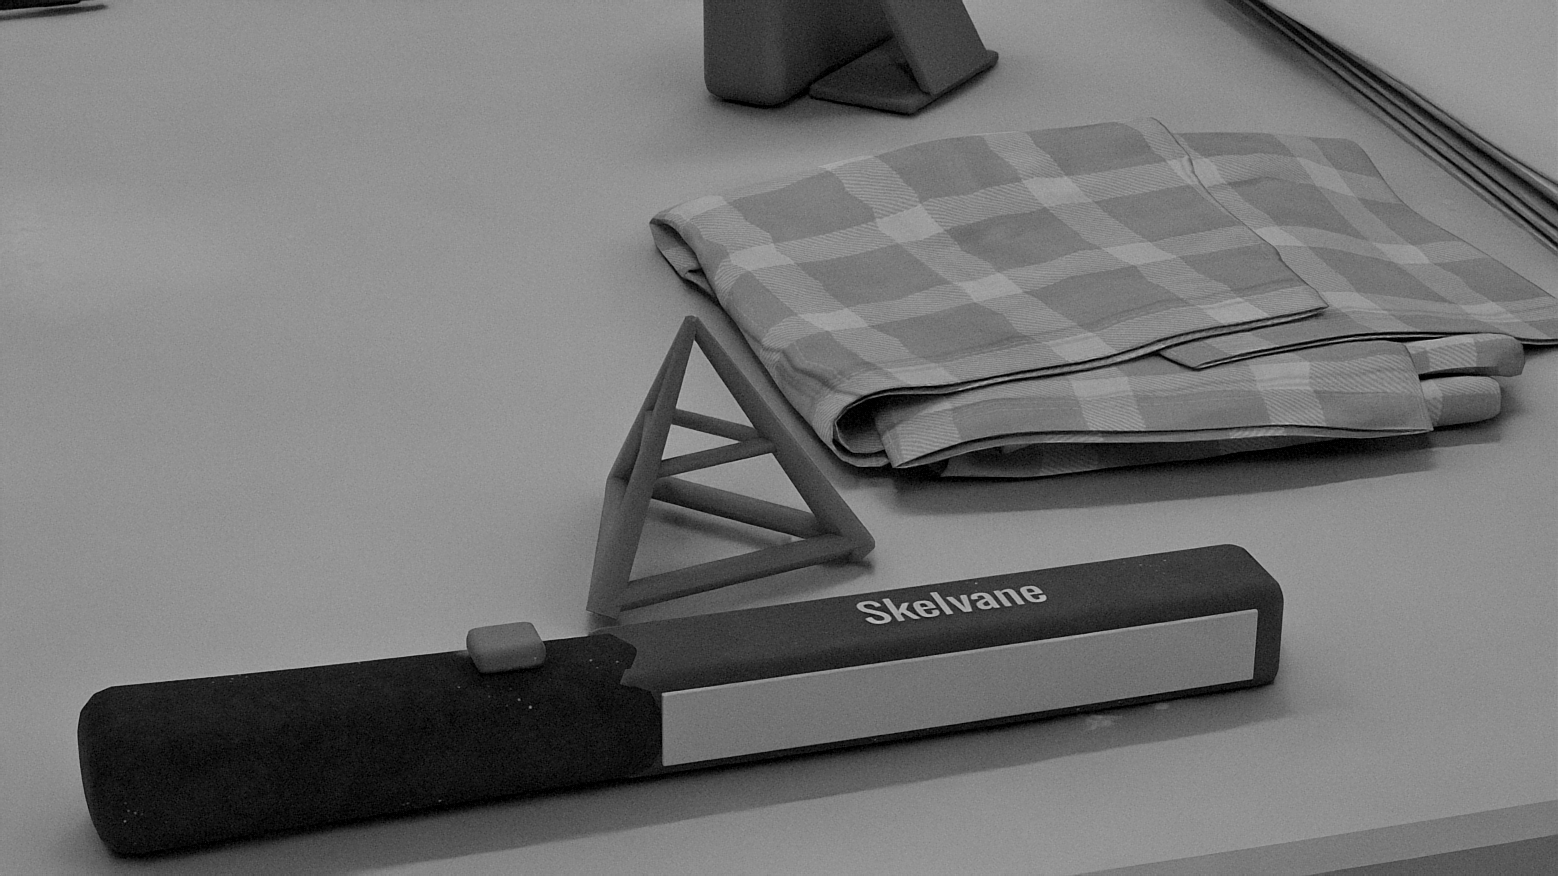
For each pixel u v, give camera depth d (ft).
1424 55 3.546
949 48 3.608
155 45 3.778
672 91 3.622
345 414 2.889
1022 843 2.273
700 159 3.437
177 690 2.257
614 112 3.564
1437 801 2.315
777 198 3.161
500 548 2.665
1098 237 3.086
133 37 3.805
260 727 2.235
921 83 3.561
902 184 3.163
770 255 3.055
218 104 3.597
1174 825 2.292
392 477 2.779
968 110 3.567
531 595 2.594
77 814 2.302
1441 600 2.581
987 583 2.429
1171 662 2.417
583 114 3.559
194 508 2.728
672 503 2.709
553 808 2.315
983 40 3.774
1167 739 2.396
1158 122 3.292
